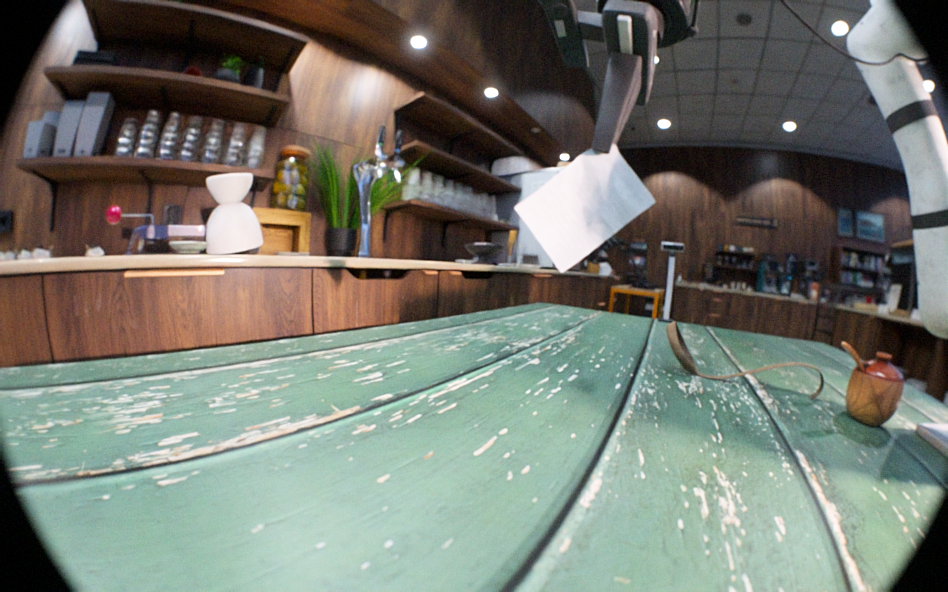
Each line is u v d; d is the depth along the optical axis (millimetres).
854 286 968
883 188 1490
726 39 1564
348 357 414
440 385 352
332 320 612
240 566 68
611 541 119
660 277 4839
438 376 381
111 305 221
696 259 4363
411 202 1282
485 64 1423
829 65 926
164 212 615
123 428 106
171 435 134
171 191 631
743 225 3710
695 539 103
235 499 110
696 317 3961
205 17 377
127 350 247
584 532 130
